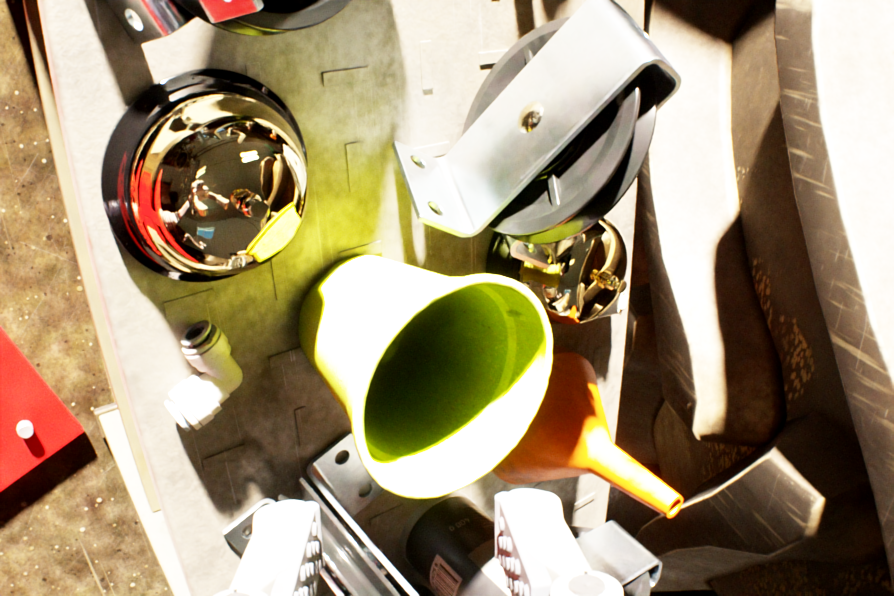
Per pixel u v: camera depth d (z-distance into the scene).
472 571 0.364
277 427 0.333
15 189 0.661
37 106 0.647
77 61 0.231
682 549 0.598
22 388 0.718
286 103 0.282
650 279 0.612
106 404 0.795
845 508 0.415
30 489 0.771
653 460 0.980
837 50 0.384
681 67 0.610
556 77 0.284
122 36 0.237
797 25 0.399
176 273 0.272
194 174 0.227
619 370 0.477
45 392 0.734
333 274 0.310
